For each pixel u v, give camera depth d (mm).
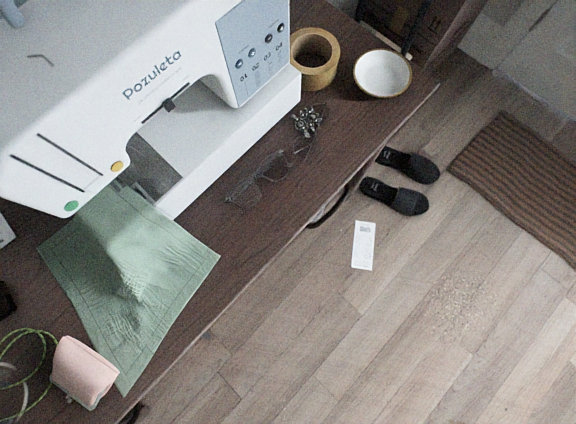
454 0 958
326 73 586
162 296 527
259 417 1139
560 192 1330
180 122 513
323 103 617
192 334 511
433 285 1249
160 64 333
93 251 544
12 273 542
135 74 318
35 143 288
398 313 1223
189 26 327
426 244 1290
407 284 1250
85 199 388
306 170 582
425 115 1443
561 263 1261
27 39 303
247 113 517
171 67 347
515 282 1246
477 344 1190
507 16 1300
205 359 1192
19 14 302
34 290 534
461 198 1339
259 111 519
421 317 1217
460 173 1356
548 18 1206
